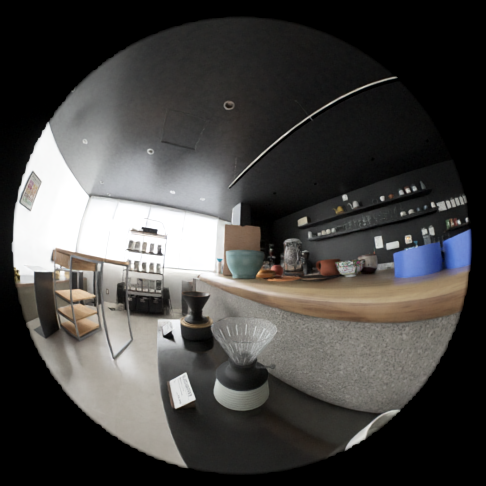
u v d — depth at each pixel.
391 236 1.143
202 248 3.167
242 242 0.914
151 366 0.658
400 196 0.856
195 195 2.386
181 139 1.107
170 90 0.466
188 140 1.141
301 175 1.712
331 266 0.474
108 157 0.948
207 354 0.334
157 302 2.213
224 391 0.144
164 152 1.248
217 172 1.771
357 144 0.853
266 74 0.401
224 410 0.113
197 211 3.102
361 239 1.634
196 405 0.116
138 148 1.046
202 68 0.319
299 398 0.130
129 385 0.316
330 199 2.202
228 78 0.456
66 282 0.749
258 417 0.094
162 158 1.344
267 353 0.275
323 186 1.870
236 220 2.719
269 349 0.274
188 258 2.938
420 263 0.063
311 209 2.604
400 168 0.739
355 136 0.762
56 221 0.609
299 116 0.791
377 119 0.378
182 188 2.120
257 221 3.549
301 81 0.400
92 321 0.759
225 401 0.130
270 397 0.151
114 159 1.041
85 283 1.397
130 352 0.714
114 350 0.604
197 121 0.903
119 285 1.683
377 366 0.063
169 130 0.940
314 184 1.877
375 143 0.686
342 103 0.458
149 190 2.032
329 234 2.020
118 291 1.637
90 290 1.482
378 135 0.556
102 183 1.407
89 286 1.485
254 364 0.180
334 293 0.141
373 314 0.085
